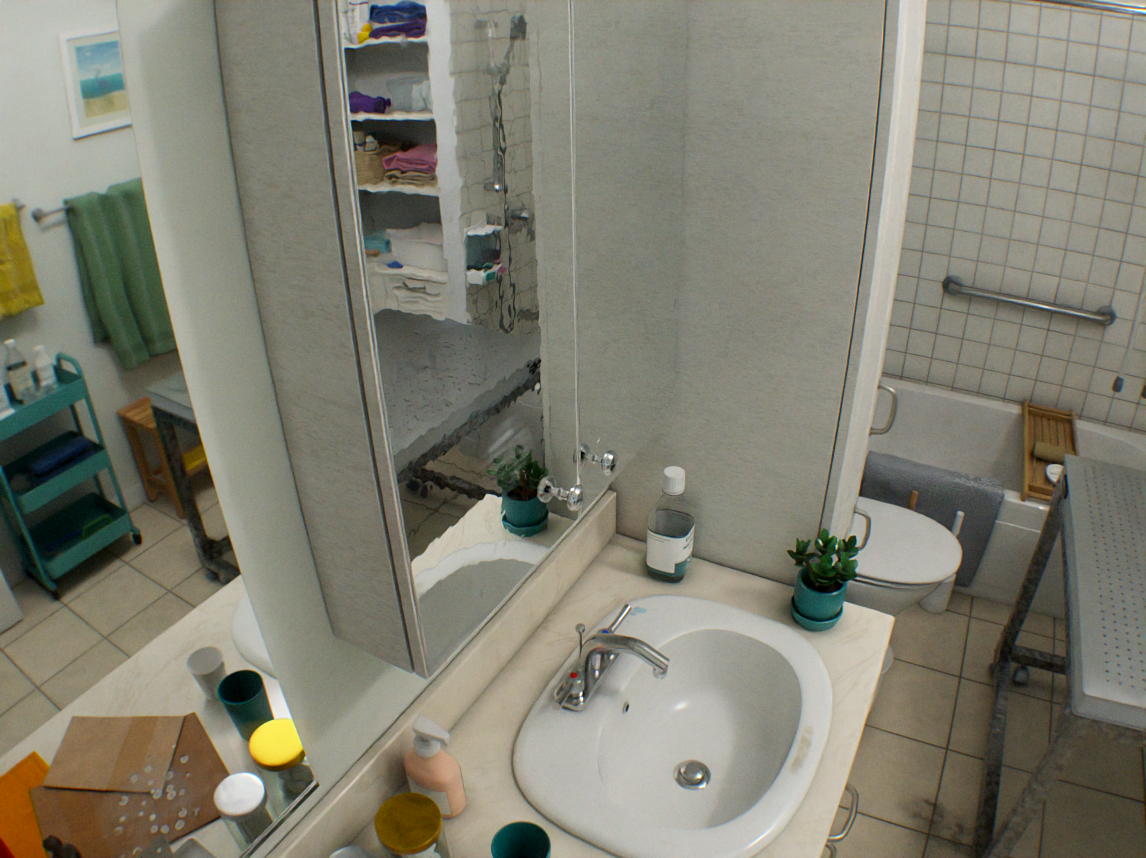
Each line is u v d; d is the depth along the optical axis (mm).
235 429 660
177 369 584
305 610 791
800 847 893
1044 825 1678
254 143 567
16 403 463
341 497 707
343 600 790
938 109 2550
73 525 522
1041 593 2351
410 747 996
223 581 673
